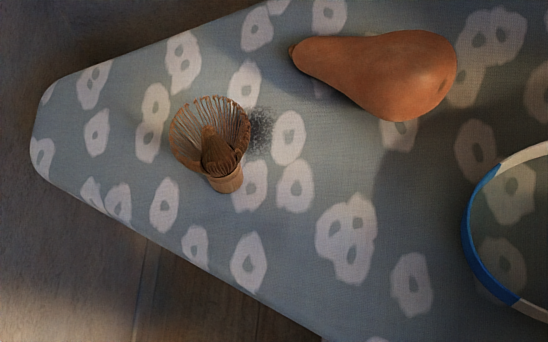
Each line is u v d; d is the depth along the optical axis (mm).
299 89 556
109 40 942
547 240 466
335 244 507
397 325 477
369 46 489
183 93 590
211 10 826
